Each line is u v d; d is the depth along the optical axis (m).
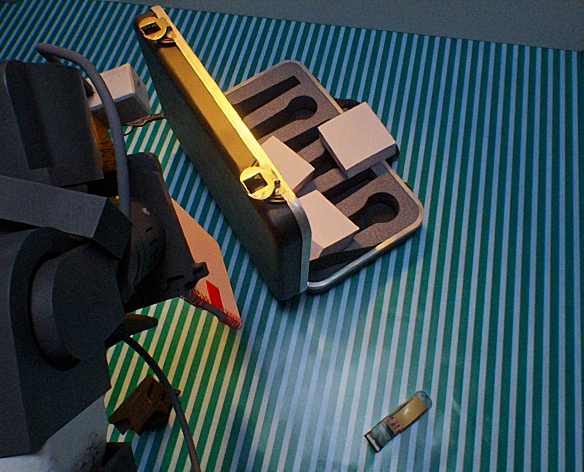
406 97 0.866
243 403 0.670
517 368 0.658
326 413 0.655
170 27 0.588
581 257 0.715
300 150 0.822
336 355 0.686
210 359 0.700
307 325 0.708
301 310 0.718
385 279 0.727
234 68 0.931
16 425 0.130
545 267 0.713
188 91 0.551
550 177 0.774
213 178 0.640
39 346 0.143
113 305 0.186
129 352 0.715
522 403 0.639
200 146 0.608
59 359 0.149
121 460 0.173
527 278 0.708
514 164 0.790
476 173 0.789
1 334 0.130
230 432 0.656
